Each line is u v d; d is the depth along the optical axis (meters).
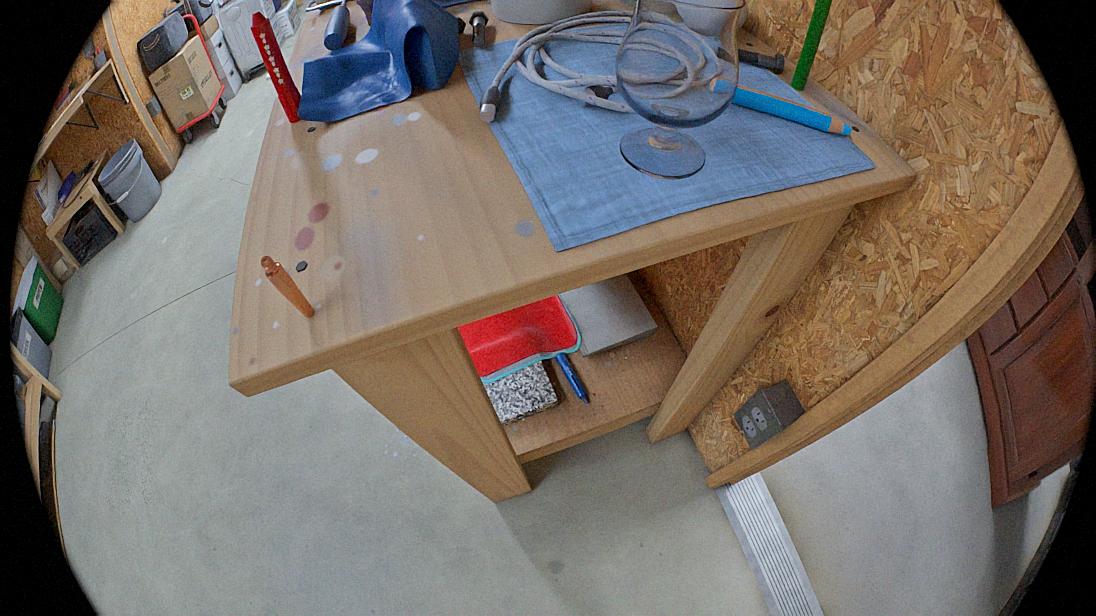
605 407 0.791
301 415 0.992
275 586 0.759
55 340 1.128
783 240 0.346
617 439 0.957
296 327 0.195
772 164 0.249
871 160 0.260
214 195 1.498
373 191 0.243
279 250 0.222
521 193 0.236
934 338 0.278
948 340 0.300
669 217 0.225
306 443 0.953
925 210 0.264
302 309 0.189
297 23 2.622
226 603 0.712
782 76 0.321
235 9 1.655
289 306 0.201
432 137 0.269
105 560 0.664
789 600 0.733
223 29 1.725
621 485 0.902
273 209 0.242
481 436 0.474
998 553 0.645
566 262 0.210
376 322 0.195
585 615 0.758
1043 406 0.595
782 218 0.239
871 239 0.337
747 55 0.316
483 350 0.818
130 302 1.215
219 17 1.639
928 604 0.645
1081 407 0.394
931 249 0.270
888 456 0.884
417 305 0.199
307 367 0.193
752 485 0.880
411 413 0.361
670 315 0.865
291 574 0.780
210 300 1.195
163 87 1.407
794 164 0.250
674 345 0.853
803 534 0.812
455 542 0.842
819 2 0.233
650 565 0.808
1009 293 0.216
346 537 0.838
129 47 1.037
